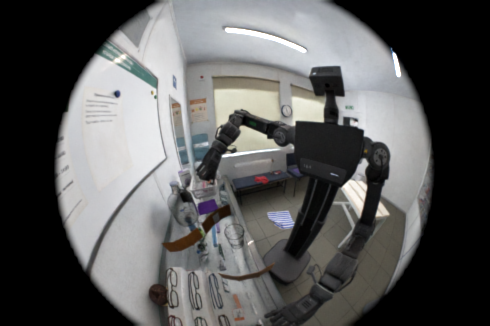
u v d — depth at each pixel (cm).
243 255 81.9
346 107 208.8
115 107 16.3
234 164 225.5
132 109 26.7
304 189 237.2
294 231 78.5
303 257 82.6
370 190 21.6
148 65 28.3
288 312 8.4
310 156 38.1
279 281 71.8
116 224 15.5
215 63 136.4
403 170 69.9
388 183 118.9
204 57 113.1
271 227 154.1
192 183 80.0
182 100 119.8
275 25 47.8
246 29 58.5
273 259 87.7
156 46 25.6
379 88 72.3
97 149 11.4
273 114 207.3
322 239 115.6
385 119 100.2
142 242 24.4
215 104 169.4
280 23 42.9
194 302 14.4
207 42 76.8
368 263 46.0
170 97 71.5
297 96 205.4
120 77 12.8
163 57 41.3
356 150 23.5
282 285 72.2
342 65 84.9
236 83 163.9
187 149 133.8
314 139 34.8
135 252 18.3
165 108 66.3
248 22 46.4
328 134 30.0
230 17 37.0
